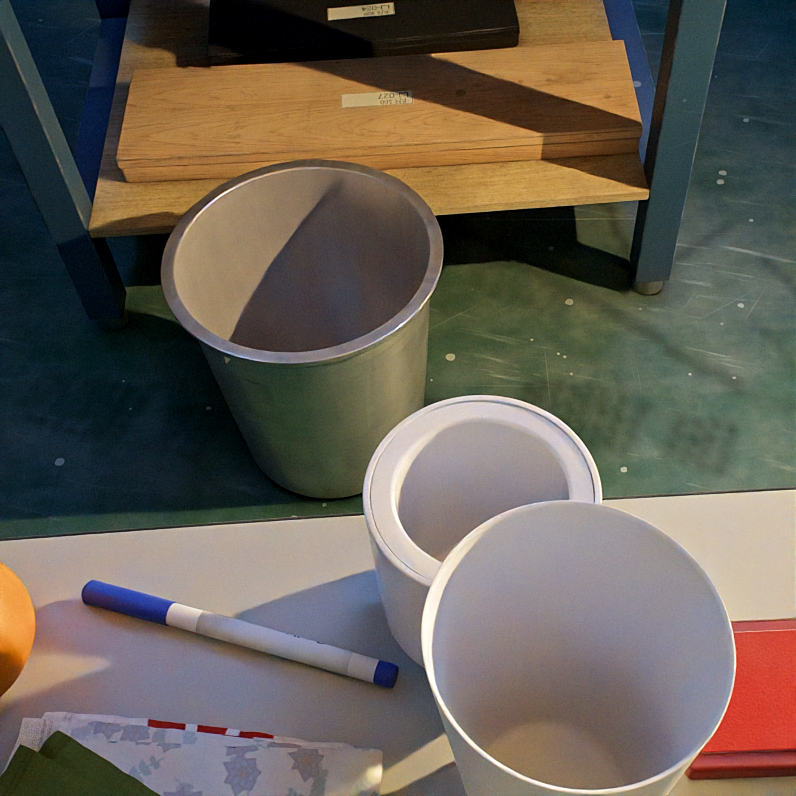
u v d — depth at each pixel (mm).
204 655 475
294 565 499
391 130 1462
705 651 328
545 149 1459
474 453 437
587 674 409
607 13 1691
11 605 444
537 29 1653
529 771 433
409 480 425
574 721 439
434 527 469
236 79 1549
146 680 470
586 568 360
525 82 1506
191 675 470
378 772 427
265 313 1433
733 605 474
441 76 1526
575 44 1550
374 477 406
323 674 466
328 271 1418
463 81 1516
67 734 452
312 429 1246
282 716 456
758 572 483
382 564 396
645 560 341
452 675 362
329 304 1462
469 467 445
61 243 1459
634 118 1445
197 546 508
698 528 498
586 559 356
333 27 1627
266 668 469
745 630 455
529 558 356
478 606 361
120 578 501
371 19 1633
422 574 380
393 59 1556
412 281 1339
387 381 1222
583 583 367
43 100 1316
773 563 486
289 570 497
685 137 1357
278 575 496
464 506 467
